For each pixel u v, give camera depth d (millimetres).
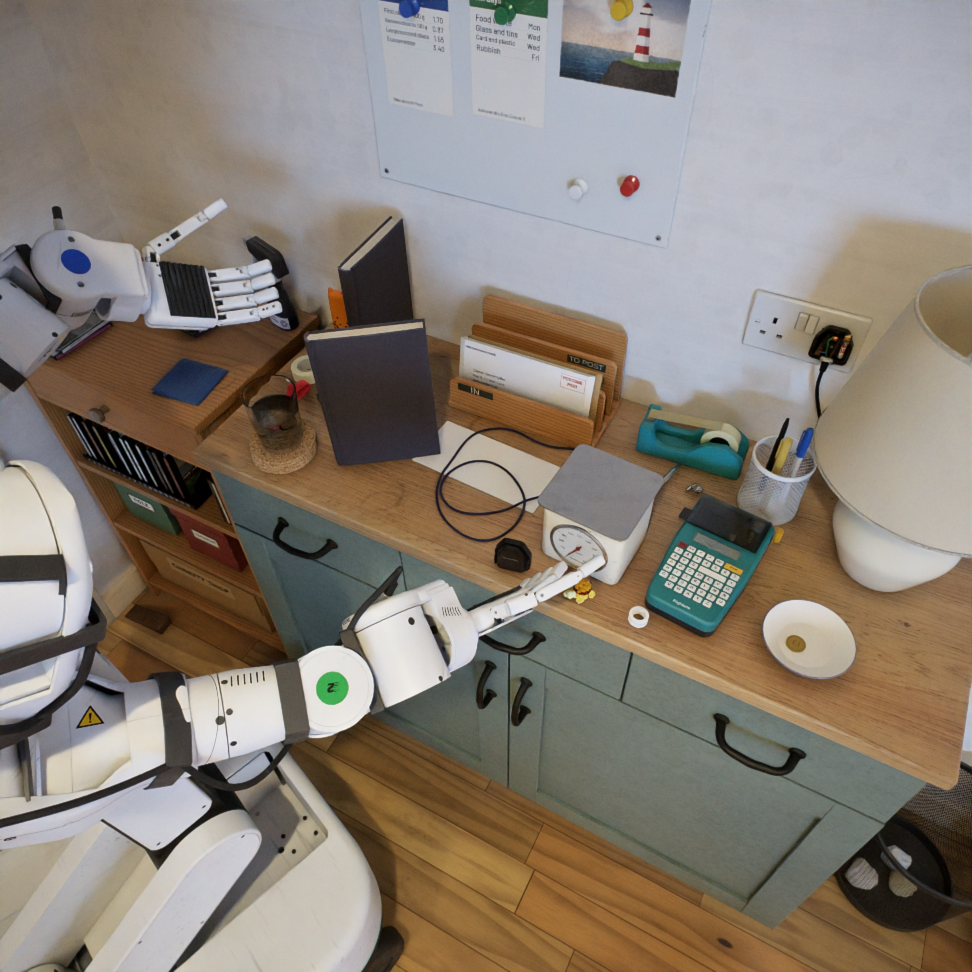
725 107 900
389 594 760
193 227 1004
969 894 1555
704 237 1019
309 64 1134
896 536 828
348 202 1278
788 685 929
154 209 1537
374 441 1152
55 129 1450
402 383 1077
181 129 1351
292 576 1405
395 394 1090
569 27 915
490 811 1680
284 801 1490
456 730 1531
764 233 977
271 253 1330
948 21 753
